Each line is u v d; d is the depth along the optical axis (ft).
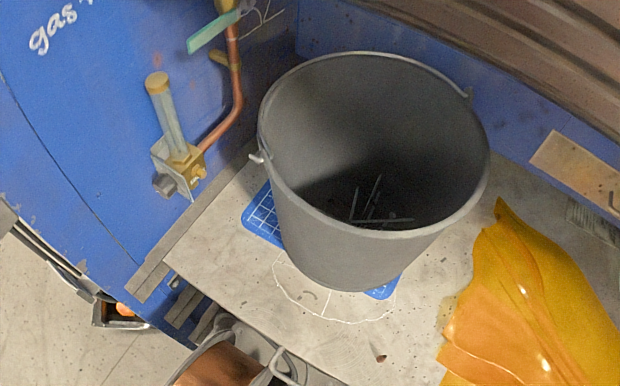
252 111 2.346
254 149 2.479
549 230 2.385
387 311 2.014
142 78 1.372
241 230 2.201
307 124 2.008
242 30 1.806
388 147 2.234
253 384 1.692
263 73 2.223
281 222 1.756
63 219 1.279
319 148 2.234
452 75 1.899
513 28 1.680
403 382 1.802
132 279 1.921
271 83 2.377
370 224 2.102
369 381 1.796
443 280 2.138
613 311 2.062
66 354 4.073
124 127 1.414
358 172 2.442
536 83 1.700
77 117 1.156
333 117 2.077
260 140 1.447
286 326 1.923
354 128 2.178
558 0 1.431
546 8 1.395
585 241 2.359
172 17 1.339
